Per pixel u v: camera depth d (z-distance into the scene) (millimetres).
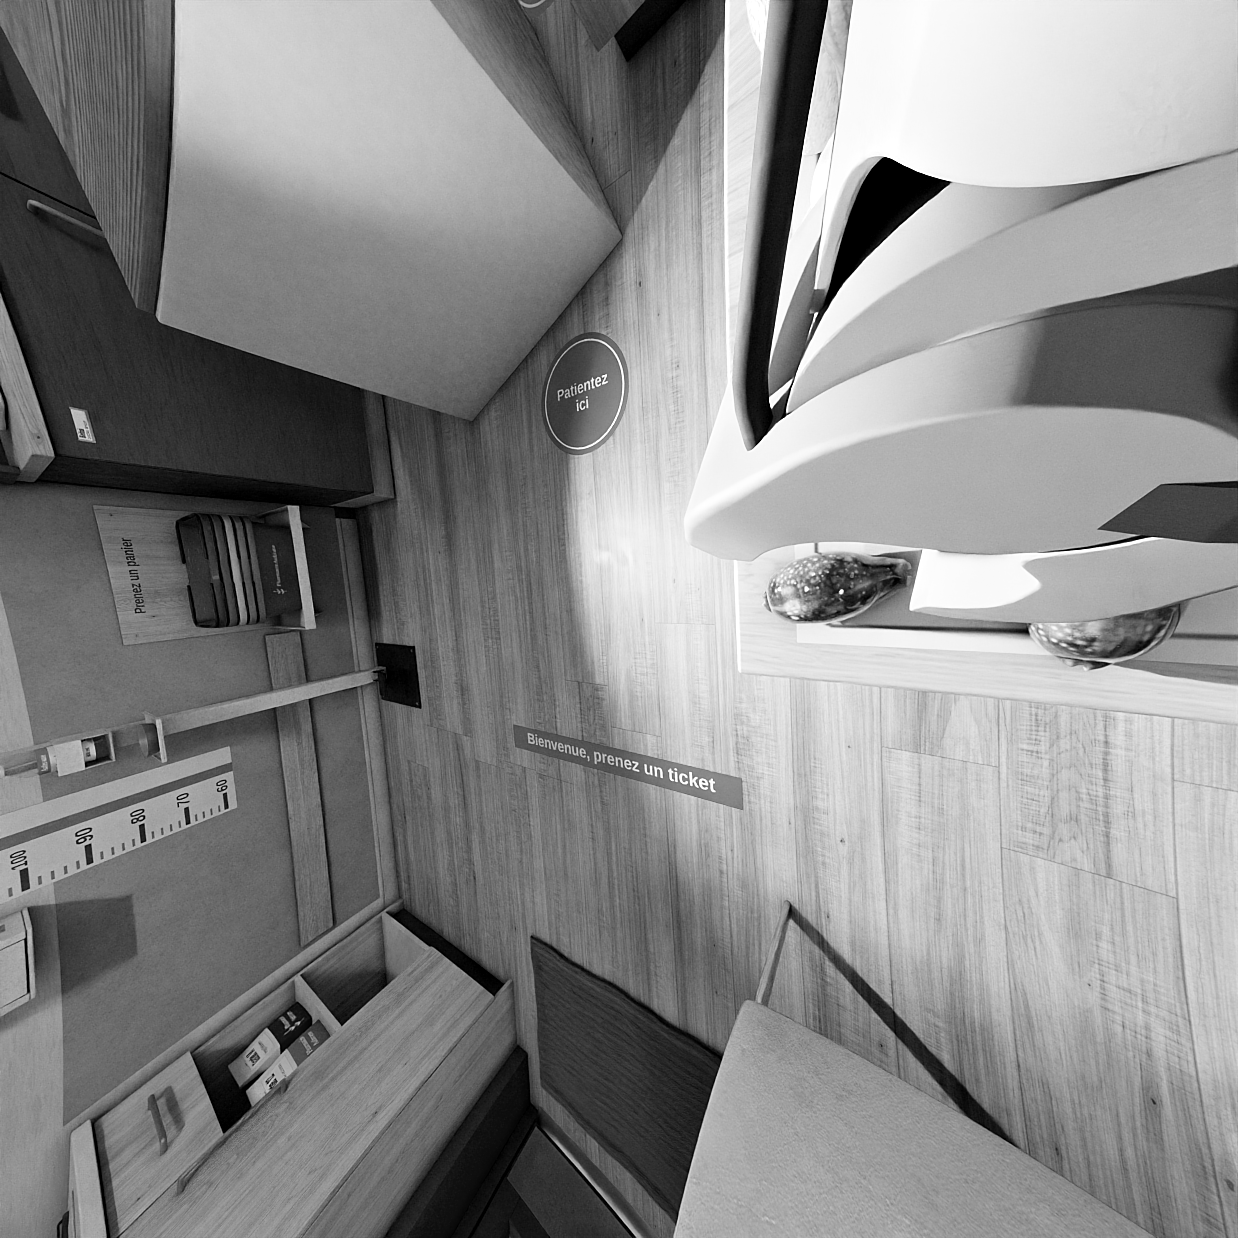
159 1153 1463
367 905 2213
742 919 1185
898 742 924
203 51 686
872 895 992
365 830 2195
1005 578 105
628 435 1208
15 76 1190
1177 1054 783
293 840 1937
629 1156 1527
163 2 663
